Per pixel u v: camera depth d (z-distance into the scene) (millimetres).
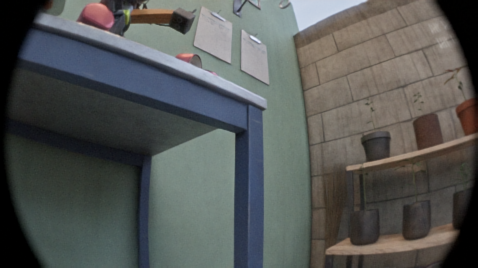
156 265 589
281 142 1221
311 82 1520
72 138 476
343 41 1356
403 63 986
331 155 1289
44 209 382
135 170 638
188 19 350
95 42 167
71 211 449
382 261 843
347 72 1303
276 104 1274
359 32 1257
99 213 514
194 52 921
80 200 481
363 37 1229
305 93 1544
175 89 235
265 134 1136
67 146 460
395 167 955
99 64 173
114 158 563
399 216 861
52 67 134
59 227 403
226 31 1105
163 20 354
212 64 983
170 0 875
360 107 1197
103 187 547
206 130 424
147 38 758
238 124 293
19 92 216
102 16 196
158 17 342
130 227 573
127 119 366
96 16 187
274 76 1337
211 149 874
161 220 655
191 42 920
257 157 300
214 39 1022
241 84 1095
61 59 142
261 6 1501
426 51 851
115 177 583
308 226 1247
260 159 303
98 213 512
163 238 640
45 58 127
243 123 300
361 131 1166
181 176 752
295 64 1608
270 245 979
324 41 1488
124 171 610
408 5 928
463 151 625
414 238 465
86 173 517
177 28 370
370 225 615
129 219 579
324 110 1396
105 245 494
